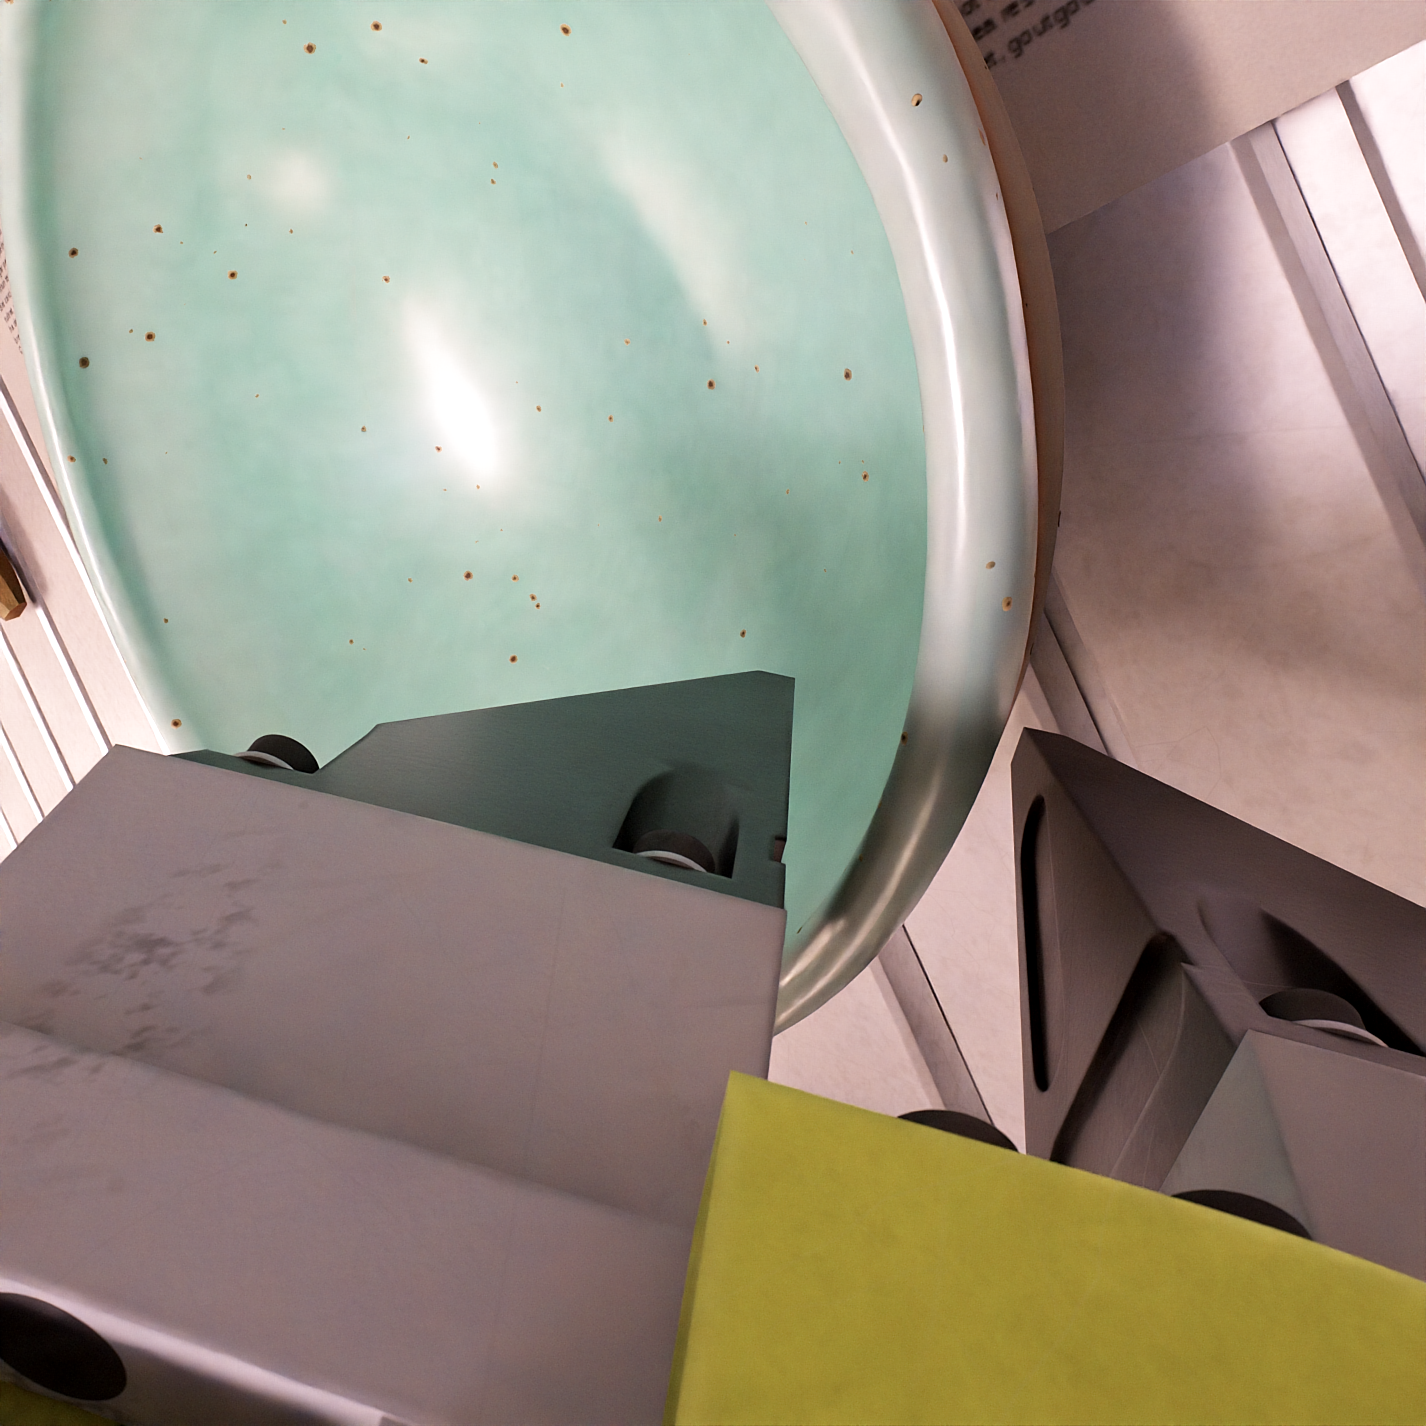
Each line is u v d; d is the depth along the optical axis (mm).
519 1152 53
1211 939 81
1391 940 82
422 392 201
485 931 64
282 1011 59
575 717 102
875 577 149
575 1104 56
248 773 78
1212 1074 65
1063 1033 92
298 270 194
